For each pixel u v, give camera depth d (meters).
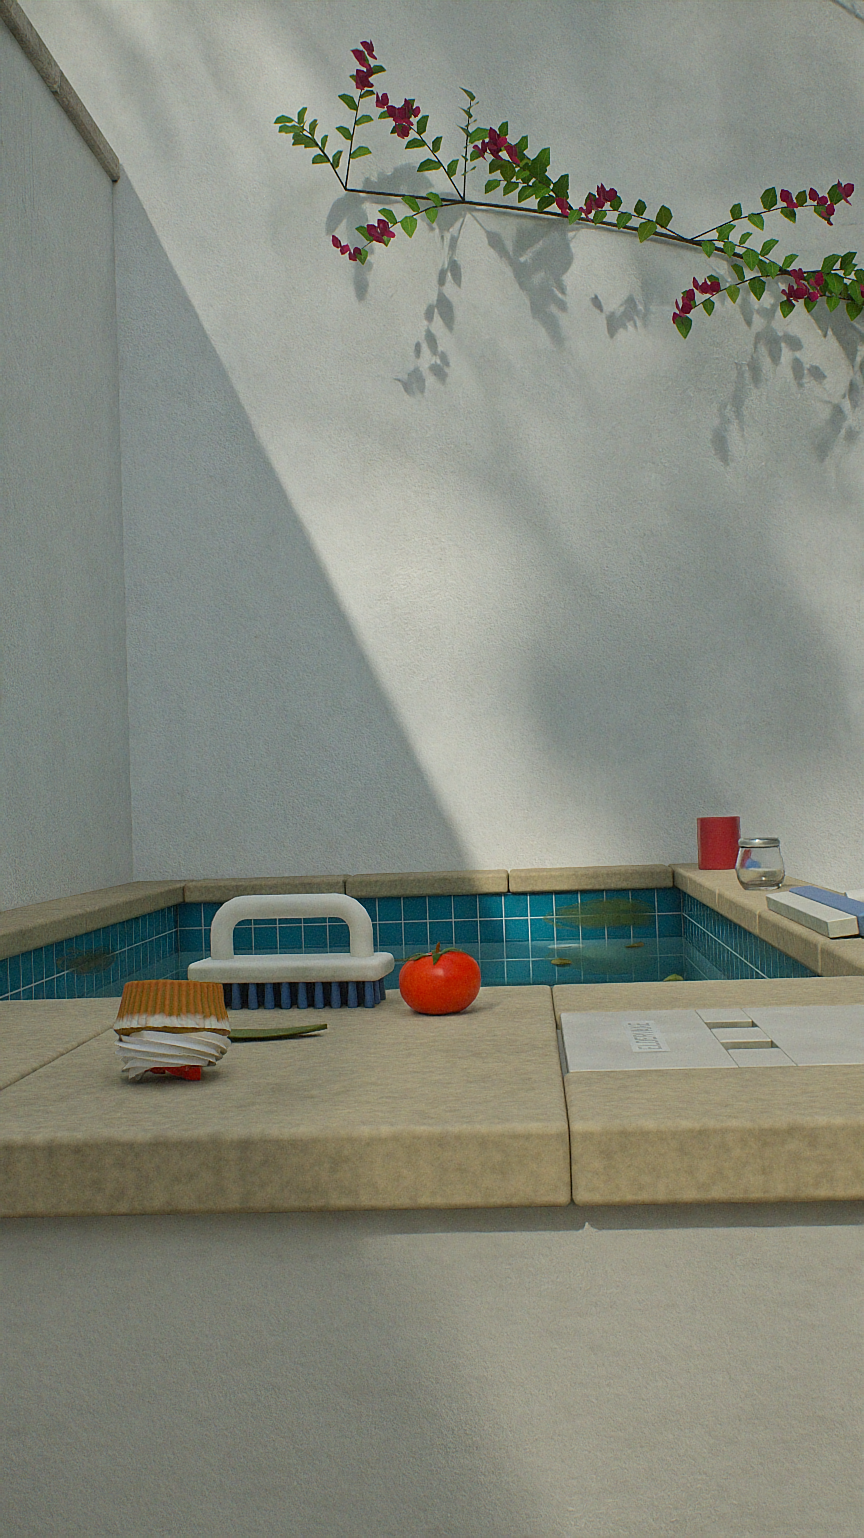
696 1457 0.723
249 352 3.217
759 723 3.138
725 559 3.150
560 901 2.995
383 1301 0.733
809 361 3.150
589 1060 0.877
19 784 2.505
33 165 2.702
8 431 2.515
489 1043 0.947
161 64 3.244
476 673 3.173
